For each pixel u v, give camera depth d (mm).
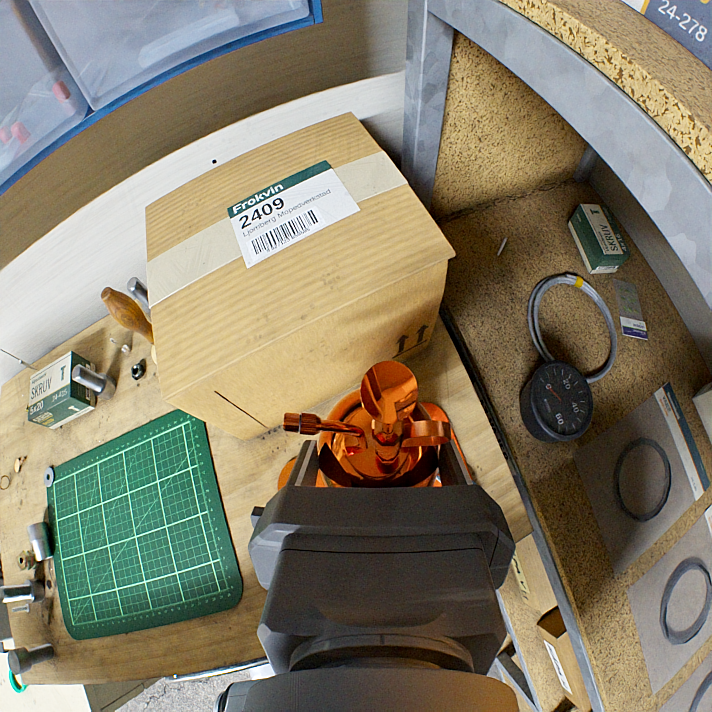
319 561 108
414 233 238
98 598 287
